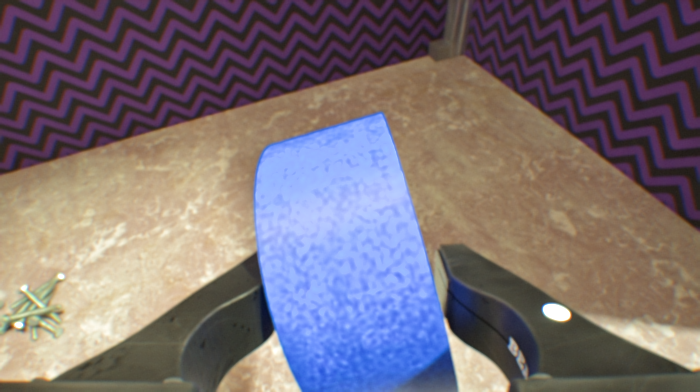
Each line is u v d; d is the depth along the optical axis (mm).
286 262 107
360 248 104
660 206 542
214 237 568
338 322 105
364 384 113
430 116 732
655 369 71
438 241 532
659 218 528
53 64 619
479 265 112
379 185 109
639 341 417
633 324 430
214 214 600
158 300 501
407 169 636
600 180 586
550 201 565
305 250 107
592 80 589
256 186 121
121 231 591
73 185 676
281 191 117
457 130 697
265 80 785
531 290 98
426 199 587
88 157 729
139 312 491
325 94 815
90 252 566
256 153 696
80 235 592
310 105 790
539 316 88
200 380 94
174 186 652
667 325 426
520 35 701
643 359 74
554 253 503
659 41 478
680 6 442
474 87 790
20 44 582
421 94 787
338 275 104
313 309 105
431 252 520
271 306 107
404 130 709
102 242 578
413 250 102
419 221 559
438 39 873
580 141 650
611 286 465
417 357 107
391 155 114
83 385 66
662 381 59
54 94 651
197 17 653
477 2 782
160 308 493
